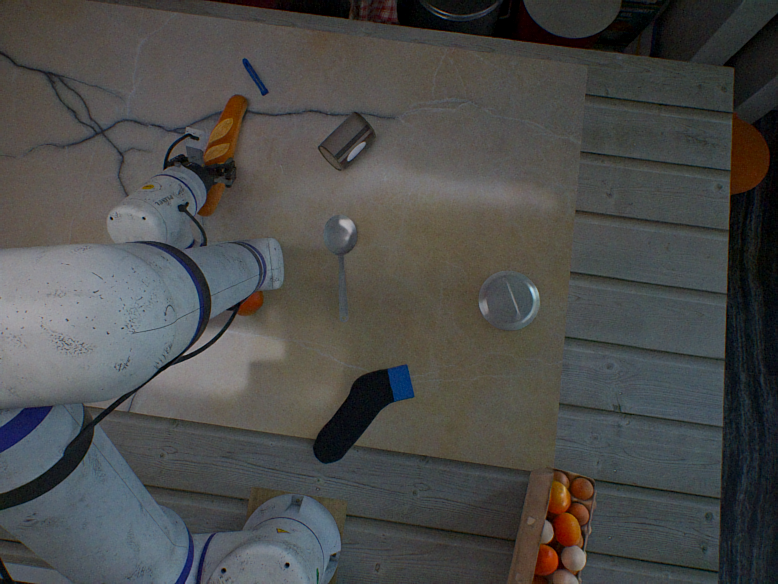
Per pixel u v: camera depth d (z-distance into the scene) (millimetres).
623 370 1131
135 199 877
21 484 512
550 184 1203
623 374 1130
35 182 1203
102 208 1192
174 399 1119
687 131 1226
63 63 1255
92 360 397
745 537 1733
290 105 1236
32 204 1194
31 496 526
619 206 1195
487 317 1141
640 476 1093
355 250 1176
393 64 1255
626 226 1187
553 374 1128
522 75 1250
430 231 1183
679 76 1251
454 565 1063
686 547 1070
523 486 1090
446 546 1070
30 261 406
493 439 1105
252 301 1100
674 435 1108
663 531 1075
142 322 417
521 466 1096
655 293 1160
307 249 1176
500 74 1250
